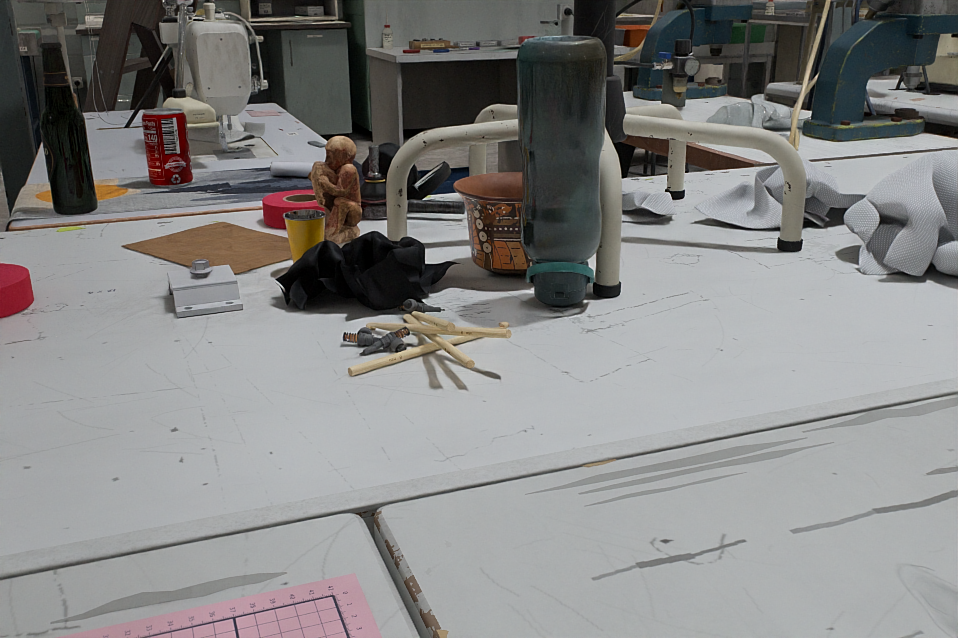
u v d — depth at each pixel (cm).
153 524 57.6
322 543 53.4
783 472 60.6
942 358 81.4
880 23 190.9
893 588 49.1
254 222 128.2
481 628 46.4
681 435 66.9
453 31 442.3
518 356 82.5
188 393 75.7
